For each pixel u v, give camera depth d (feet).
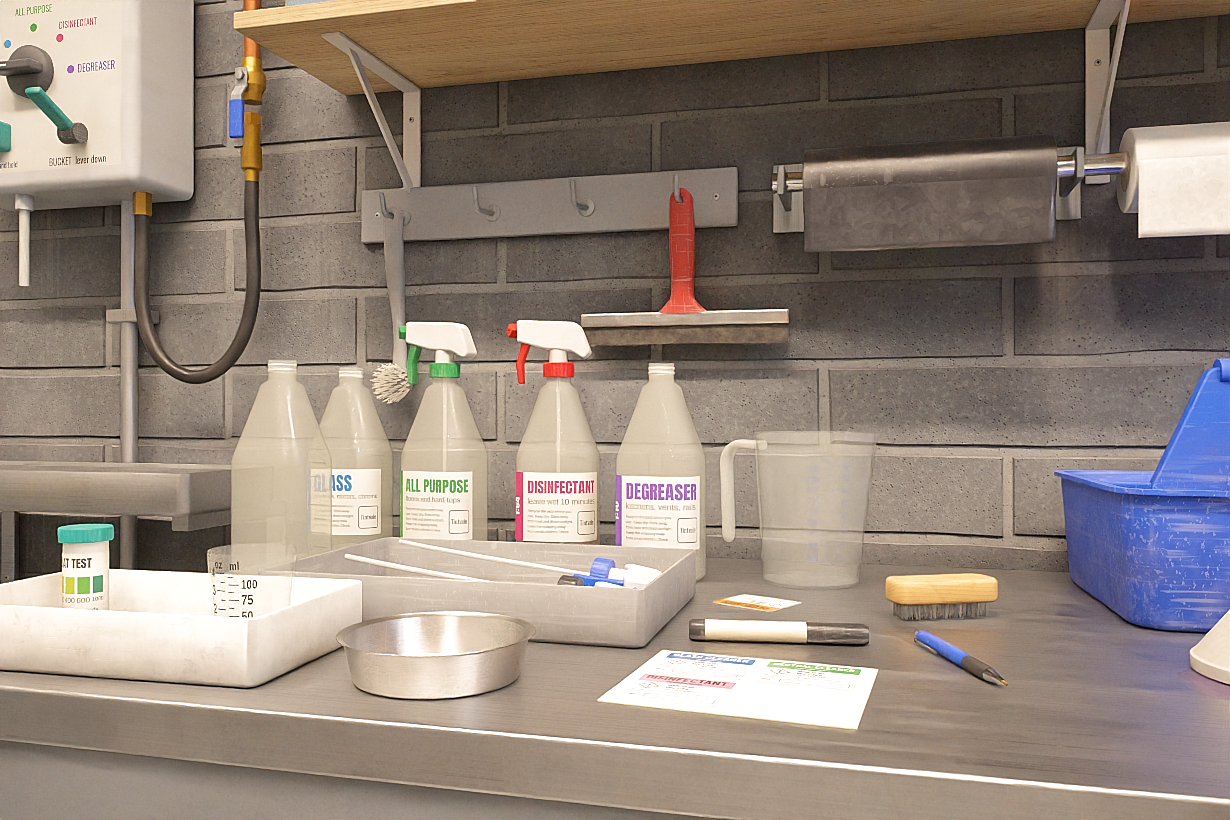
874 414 3.762
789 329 3.848
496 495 4.165
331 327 4.372
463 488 3.558
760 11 3.427
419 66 3.979
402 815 1.896
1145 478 3.376
